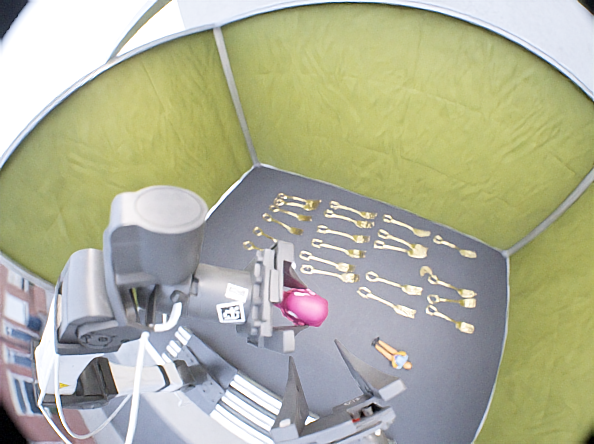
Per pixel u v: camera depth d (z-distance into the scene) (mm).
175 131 523
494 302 483
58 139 187
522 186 376
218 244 725
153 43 281
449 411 310
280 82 559
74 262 80
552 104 166
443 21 212
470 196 535
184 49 387
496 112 299
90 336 65
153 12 115
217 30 419
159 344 490
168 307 127
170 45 340
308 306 173
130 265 92
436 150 494
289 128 717
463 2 167
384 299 563
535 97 193
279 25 380
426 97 392
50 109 128
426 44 281
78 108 206
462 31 205
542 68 130
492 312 465
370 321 528
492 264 568
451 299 527
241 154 876
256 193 870
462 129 395
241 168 921
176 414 826
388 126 521
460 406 309
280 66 505
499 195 454
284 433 83
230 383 404
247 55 503
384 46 336
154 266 100
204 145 664
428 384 383
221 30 434
